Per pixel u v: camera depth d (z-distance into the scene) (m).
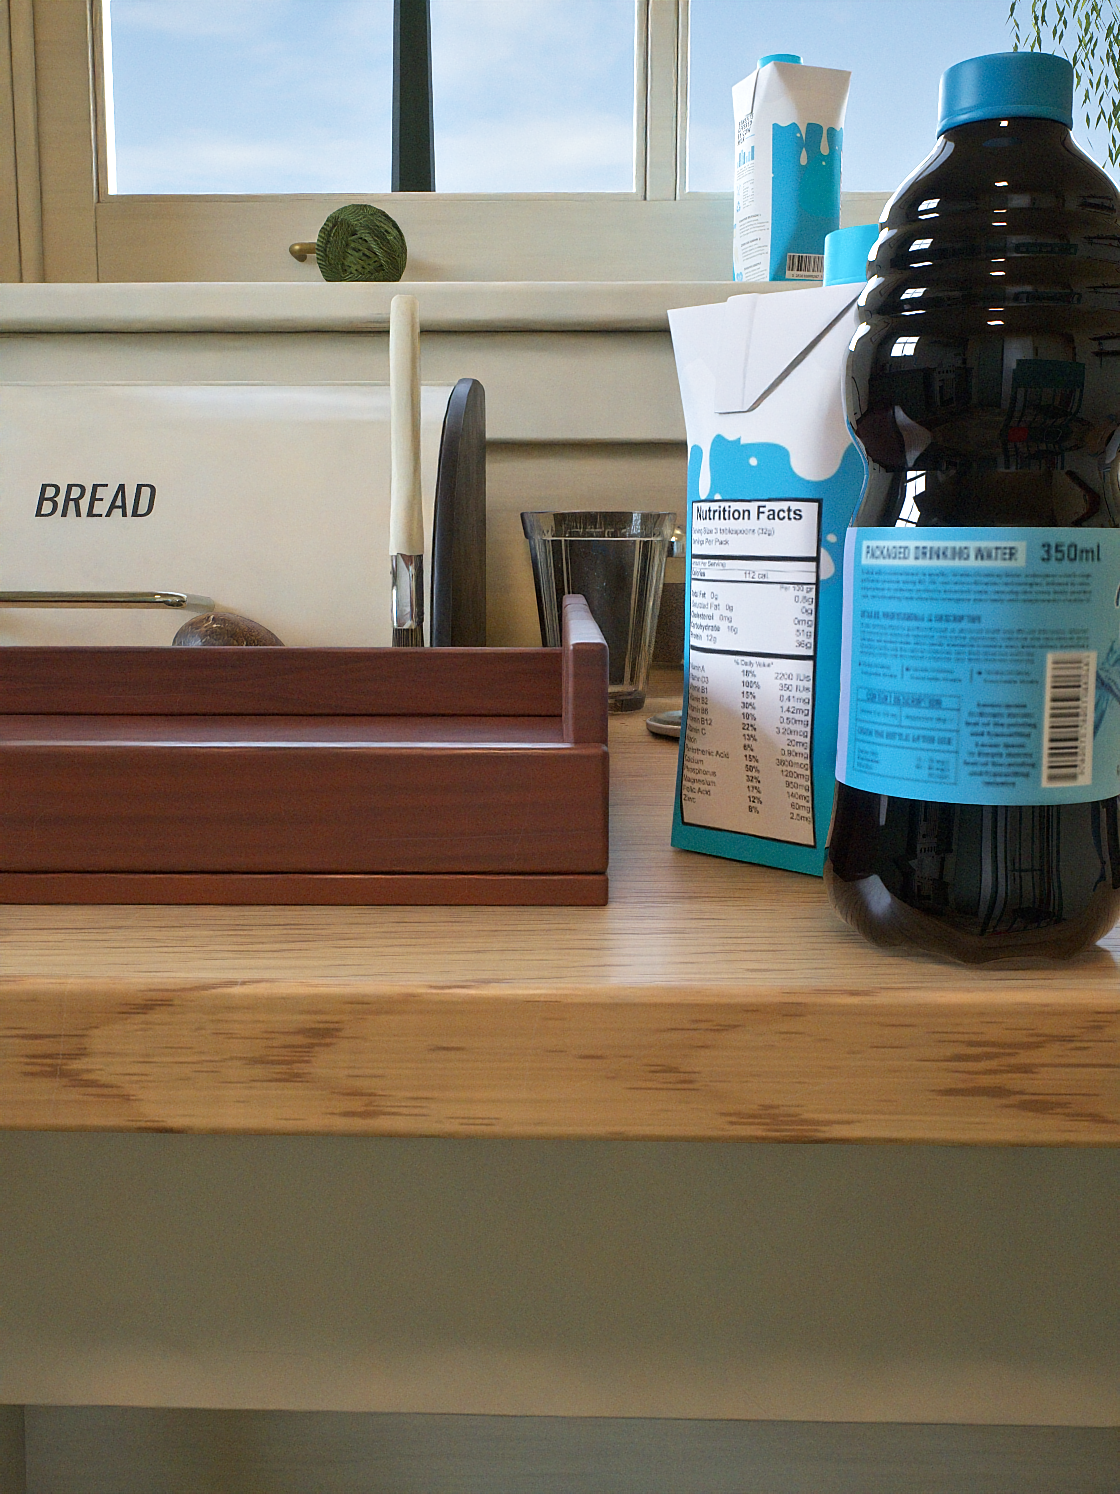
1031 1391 0.311
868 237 0.330
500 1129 0.264
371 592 0.707
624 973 0.268
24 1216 0.312
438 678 0.591
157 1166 0.309
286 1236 0.311
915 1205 0.305
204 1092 0.265
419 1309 0.312
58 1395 0.318
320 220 1.035
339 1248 0.311
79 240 1.041
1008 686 0.261
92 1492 1.065
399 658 0.590
